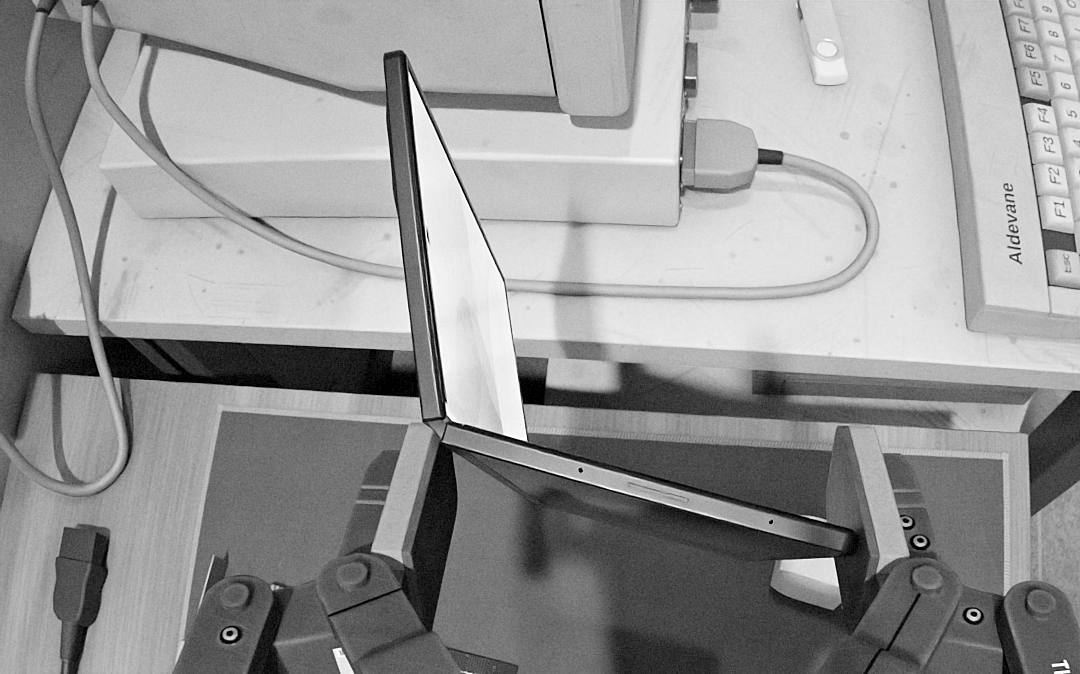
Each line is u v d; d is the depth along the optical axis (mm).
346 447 504
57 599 469
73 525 503
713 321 474
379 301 493
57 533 502
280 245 493
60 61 535
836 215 489
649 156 437
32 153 522
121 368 656
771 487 479
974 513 465
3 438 450
